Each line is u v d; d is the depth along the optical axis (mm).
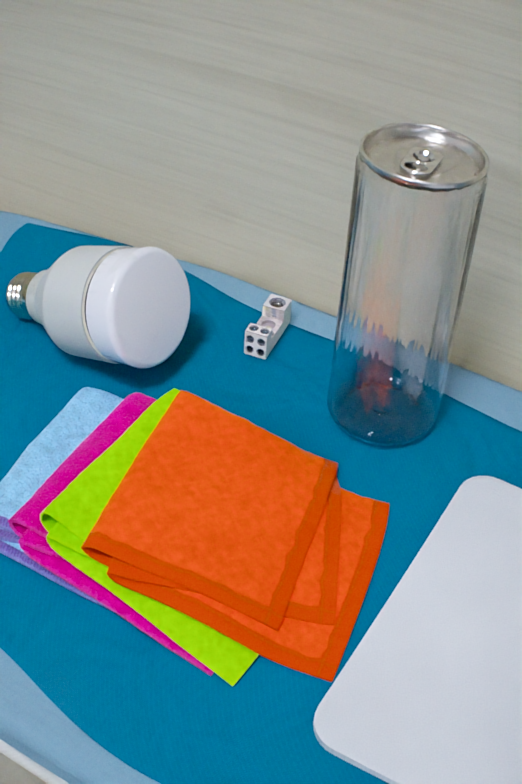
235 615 418
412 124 442
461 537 463
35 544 433
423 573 447
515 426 525
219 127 599
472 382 549
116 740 385
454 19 481
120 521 426
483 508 476
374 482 491
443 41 491
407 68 512
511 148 508
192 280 602
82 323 500
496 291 567
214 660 408
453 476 497
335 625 427
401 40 503
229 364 549
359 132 551
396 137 440
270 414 522
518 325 572
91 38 607
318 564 446
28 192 723
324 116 557
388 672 409
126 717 392
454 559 453
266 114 576
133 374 540
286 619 425
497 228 542
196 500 445
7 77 664
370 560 454
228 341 563
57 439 484
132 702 398
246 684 407
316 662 413
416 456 505
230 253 657
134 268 493
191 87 592
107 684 403
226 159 612
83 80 632
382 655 415
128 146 646
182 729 389
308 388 538
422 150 428
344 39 520
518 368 590
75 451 469
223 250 658
